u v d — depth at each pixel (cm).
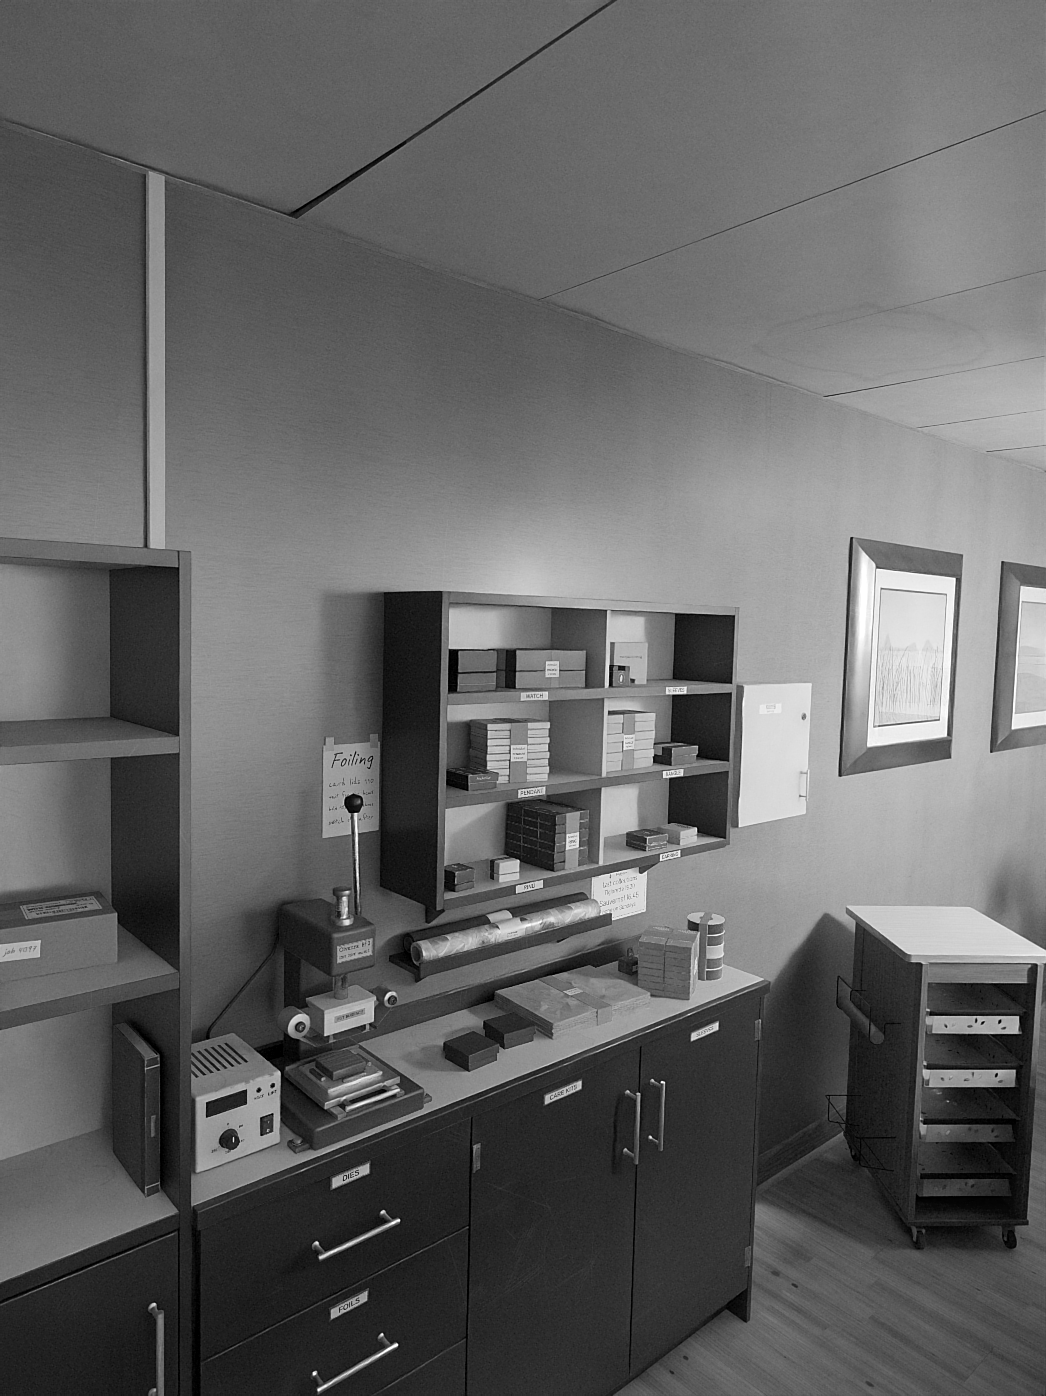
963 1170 279.9
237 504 166.9
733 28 112.4
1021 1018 268.4
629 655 222.9
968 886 384.2
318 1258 146.7
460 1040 184.8
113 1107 148.2
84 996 123.8
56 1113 151.4
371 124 136.3
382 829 191.0
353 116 134.3
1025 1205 266.2
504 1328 179.5
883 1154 282.7
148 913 141.2
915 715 336.7
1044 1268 259.5
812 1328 234.9
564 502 219.5
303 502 175.3
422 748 179.2
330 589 180.3
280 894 177.8
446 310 193.6
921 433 331.2
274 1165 146.7
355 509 182.7
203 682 165.0
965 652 367.0
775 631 280.2
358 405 181.6
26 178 141.4
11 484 142.9
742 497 264.8
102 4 110.9
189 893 132.3
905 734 332.7
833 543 298.1
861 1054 300.3
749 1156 231.5
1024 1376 221.3
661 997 217.8
